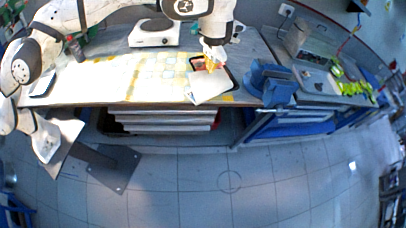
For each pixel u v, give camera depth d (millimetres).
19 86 197
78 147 659
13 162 786
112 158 1182
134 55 629
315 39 617
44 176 913
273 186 1213
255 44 776
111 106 528
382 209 802
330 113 840
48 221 639
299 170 1307
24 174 800
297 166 1329
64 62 589
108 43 678
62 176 989
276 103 473
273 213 1072
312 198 1141
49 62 217
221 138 1242
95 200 964
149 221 964
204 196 1136
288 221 1021
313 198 1140
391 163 1358
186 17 266
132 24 797
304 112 809
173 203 1078
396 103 1853
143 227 925
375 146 1559
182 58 639
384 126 1918
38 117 369
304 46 678
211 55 427
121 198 1029
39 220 577
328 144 1494
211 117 703
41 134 382
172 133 904
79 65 579
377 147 1552
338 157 1407
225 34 340
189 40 721
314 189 1195
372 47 784
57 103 460
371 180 1199
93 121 1181
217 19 297
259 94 559
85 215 855
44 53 182
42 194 791
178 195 1119
